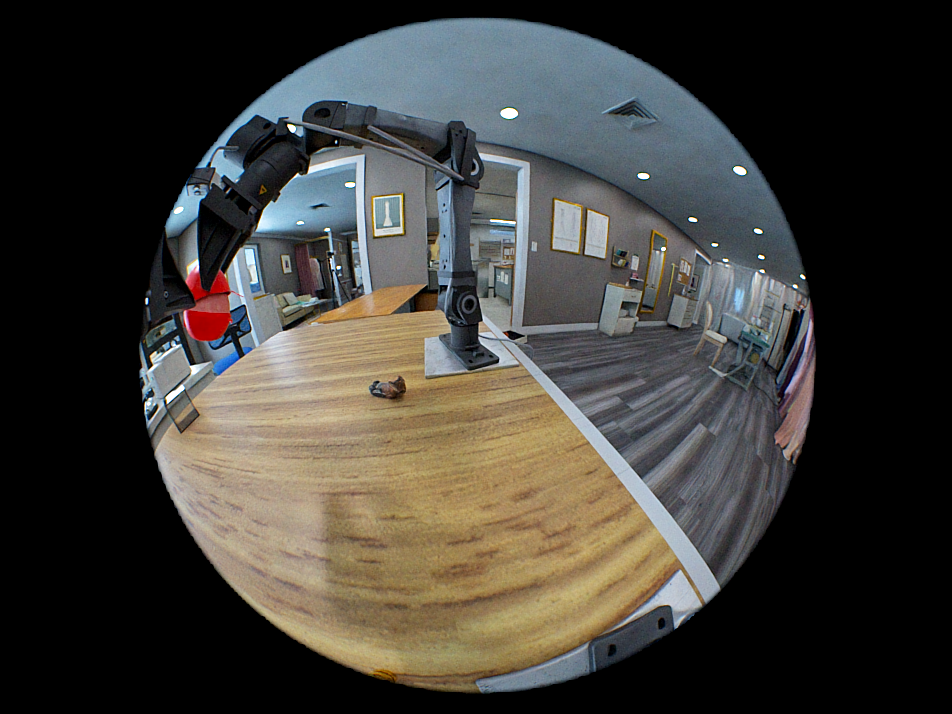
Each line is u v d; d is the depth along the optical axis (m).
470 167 0.241
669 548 0.077
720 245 2.055
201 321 0.077
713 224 1.489
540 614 0.063
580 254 2.297
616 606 0.051
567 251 2.223
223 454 0.126
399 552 0.109
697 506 0.466
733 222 1.017
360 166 1.228
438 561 0.107
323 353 0.447
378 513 0.139
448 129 0.195
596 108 0.615
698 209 1.383
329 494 0.144
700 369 1.722
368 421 0.250
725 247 1.975
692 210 1.514
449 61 0.343
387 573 0.090
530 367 0.399
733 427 0.796
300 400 0.272
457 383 0.343
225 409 0.202
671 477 0.683
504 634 0.051
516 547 0.118
